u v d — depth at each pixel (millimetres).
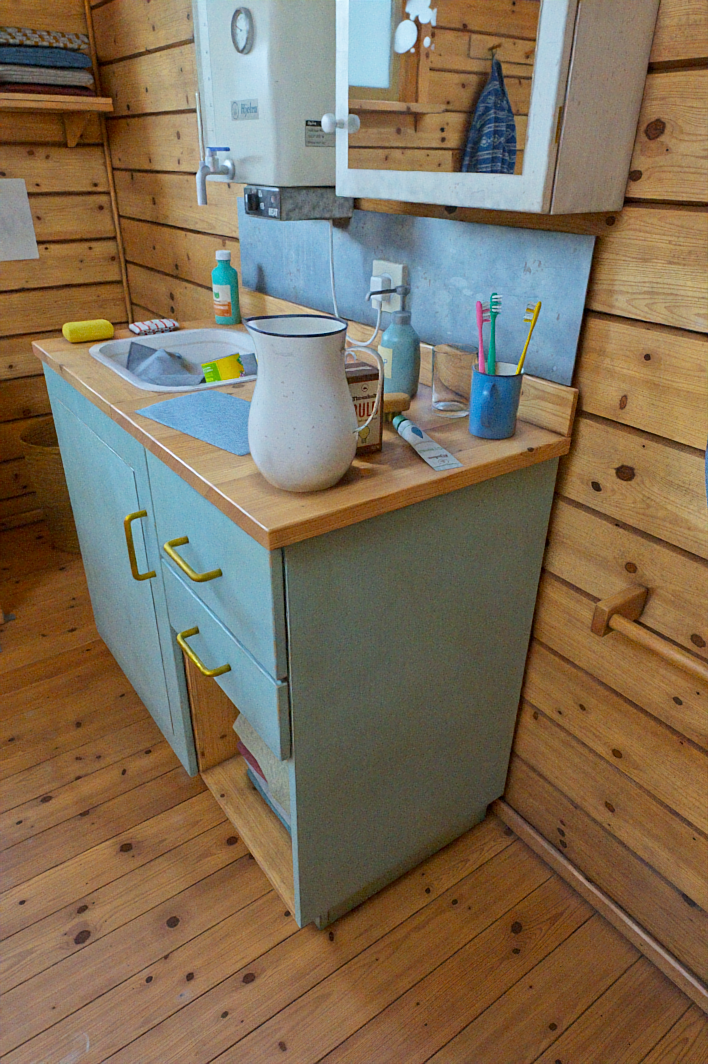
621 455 970
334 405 789
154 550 1175
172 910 1255
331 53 1127
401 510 884
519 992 1136
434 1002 1122
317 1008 1113
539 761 1296
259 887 1295
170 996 1127
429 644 1036
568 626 1142
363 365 930
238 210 1616
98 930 1222
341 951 1192
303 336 742
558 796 1278
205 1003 1118
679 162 801
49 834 1392
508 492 1000
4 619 2008
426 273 1162
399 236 1191
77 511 1624
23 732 1636
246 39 1110
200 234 1863
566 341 970
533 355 1024
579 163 797
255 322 818
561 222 948
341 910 1237
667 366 880
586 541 1063
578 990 1140
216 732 1388
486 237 1037
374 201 1249
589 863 1258
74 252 2287
